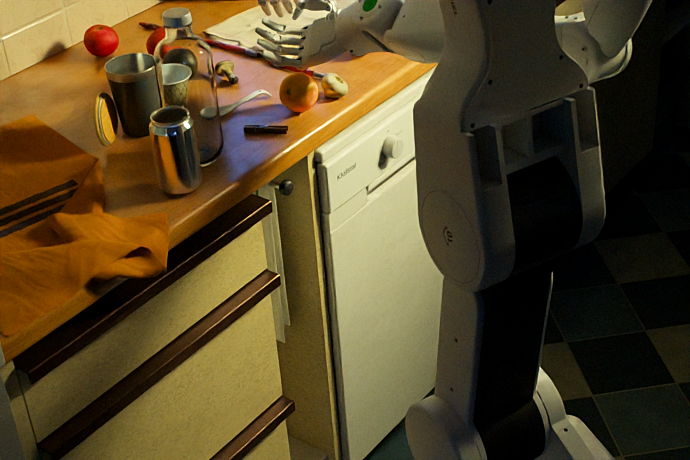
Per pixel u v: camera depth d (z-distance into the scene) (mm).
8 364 1542
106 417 1691
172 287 1769
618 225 3265
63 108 2030
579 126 1515
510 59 1397
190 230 1725
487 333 1606
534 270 1582
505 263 1470
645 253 3145
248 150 1865
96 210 1706
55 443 1633
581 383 2724
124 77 1853
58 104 2044
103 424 1690
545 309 1650
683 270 3070
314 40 1920
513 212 1461
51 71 2160
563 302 2986
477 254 1463
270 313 1999
